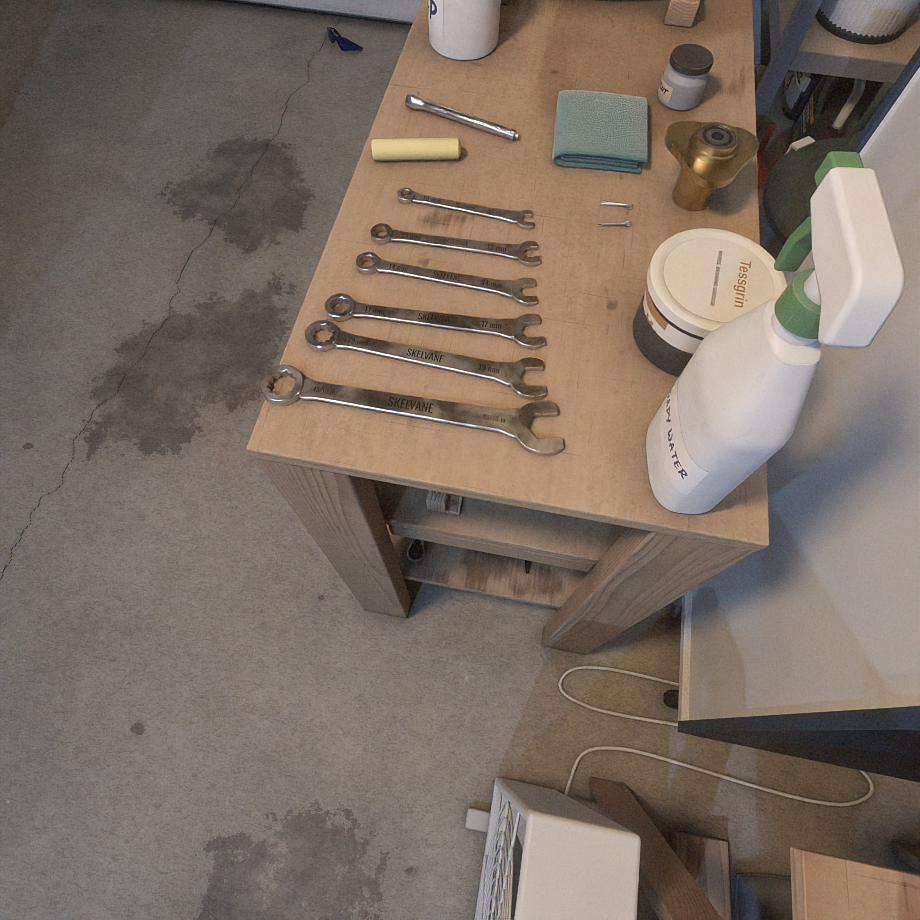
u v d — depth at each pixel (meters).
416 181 0.660
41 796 1.048
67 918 0.974
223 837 1.025
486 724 1.106
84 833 1.025
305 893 0.992
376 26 2.046
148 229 1.629
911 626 0.527
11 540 1.247
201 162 1.746
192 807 1.043
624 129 0.672
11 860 1.007
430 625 1.182
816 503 0.720
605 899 0.552
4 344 1.460
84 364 1.438
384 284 0.596
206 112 1.842
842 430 0.692
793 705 0.691
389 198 0.648
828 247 0.292
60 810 1.039
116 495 1.293
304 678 1.137
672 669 1.152
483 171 0.668
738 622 0.874
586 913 0.547
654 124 0.706
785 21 1.263
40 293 1.530
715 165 0.586
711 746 1.095
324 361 0.555
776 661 0.747
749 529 0.489
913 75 0.667
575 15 0.800
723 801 1.057
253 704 1.116
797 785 1.069
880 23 1.201
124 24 2.034
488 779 1.067
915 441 0.565
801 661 0.691
